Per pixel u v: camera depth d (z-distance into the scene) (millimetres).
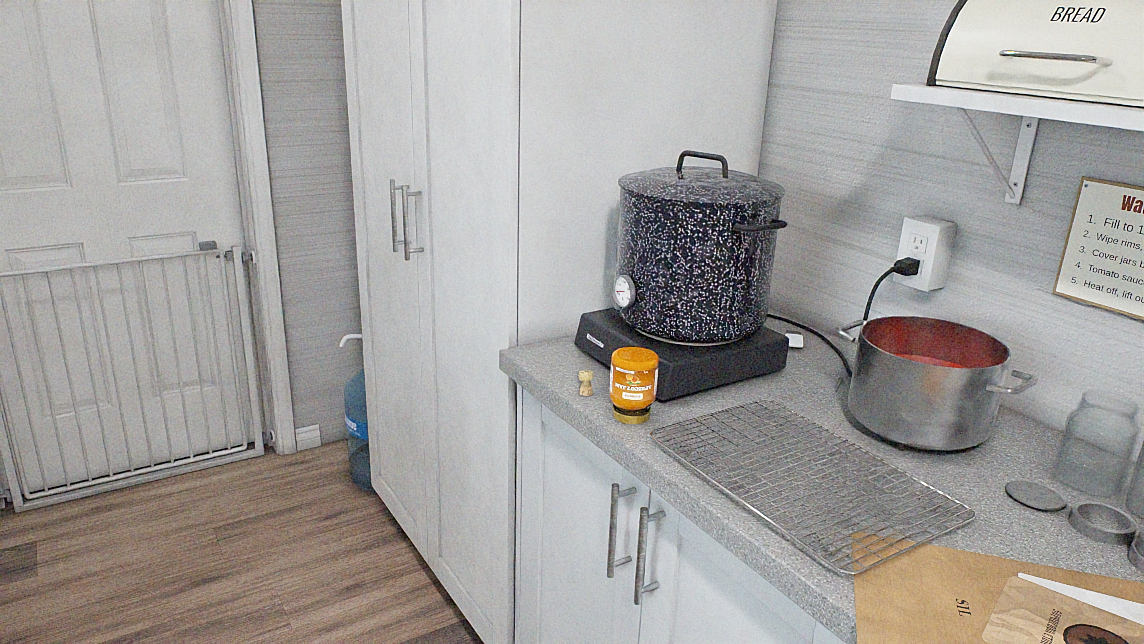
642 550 1220
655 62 1535
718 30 1588
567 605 1571
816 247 1662
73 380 2587
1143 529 991
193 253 2574
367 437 2626
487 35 1452
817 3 1562
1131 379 1199
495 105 1452
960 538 1021
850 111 1539
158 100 2463
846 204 1581
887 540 1010
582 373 1354
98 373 2624
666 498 1145
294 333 2807
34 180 2367
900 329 1340
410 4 1697
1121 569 973
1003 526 1048
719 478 1134
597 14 1439
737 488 1112
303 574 2315
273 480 2759
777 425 1285
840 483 1132
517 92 1408
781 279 1759
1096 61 940
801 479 1138
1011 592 922
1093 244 1205
